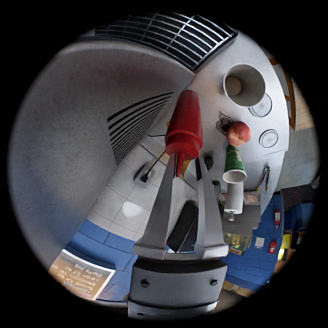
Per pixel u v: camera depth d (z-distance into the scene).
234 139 0.187
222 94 0.144
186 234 0.344
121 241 0.278
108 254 0.210
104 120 0.060
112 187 0.331
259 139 0.161
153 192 0.436
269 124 0.100
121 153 0.219
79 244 0.148
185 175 0.574
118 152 0.185
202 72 0.116
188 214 0.440
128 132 0.149
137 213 0.363
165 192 0.073
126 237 0.294
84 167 0.075
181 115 0.089
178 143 0.080
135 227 0.336
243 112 0.145
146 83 0.060
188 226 0.375
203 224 0.055
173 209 0.479
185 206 0.508
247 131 0.142
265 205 0.357
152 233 0.051
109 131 0.083
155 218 0.058
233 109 0.161
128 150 0.281
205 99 0.189
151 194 0.427
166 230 0.052
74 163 0.052
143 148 0.459
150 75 0.050
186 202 0.546
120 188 0.350
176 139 0.082
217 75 0.103
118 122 0.086
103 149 0.101
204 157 0.417
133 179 0.394
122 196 0.346
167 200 0.068
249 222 0.377
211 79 0.123
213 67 0.088
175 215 0.475
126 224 0.318
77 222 0.119
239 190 0.287
